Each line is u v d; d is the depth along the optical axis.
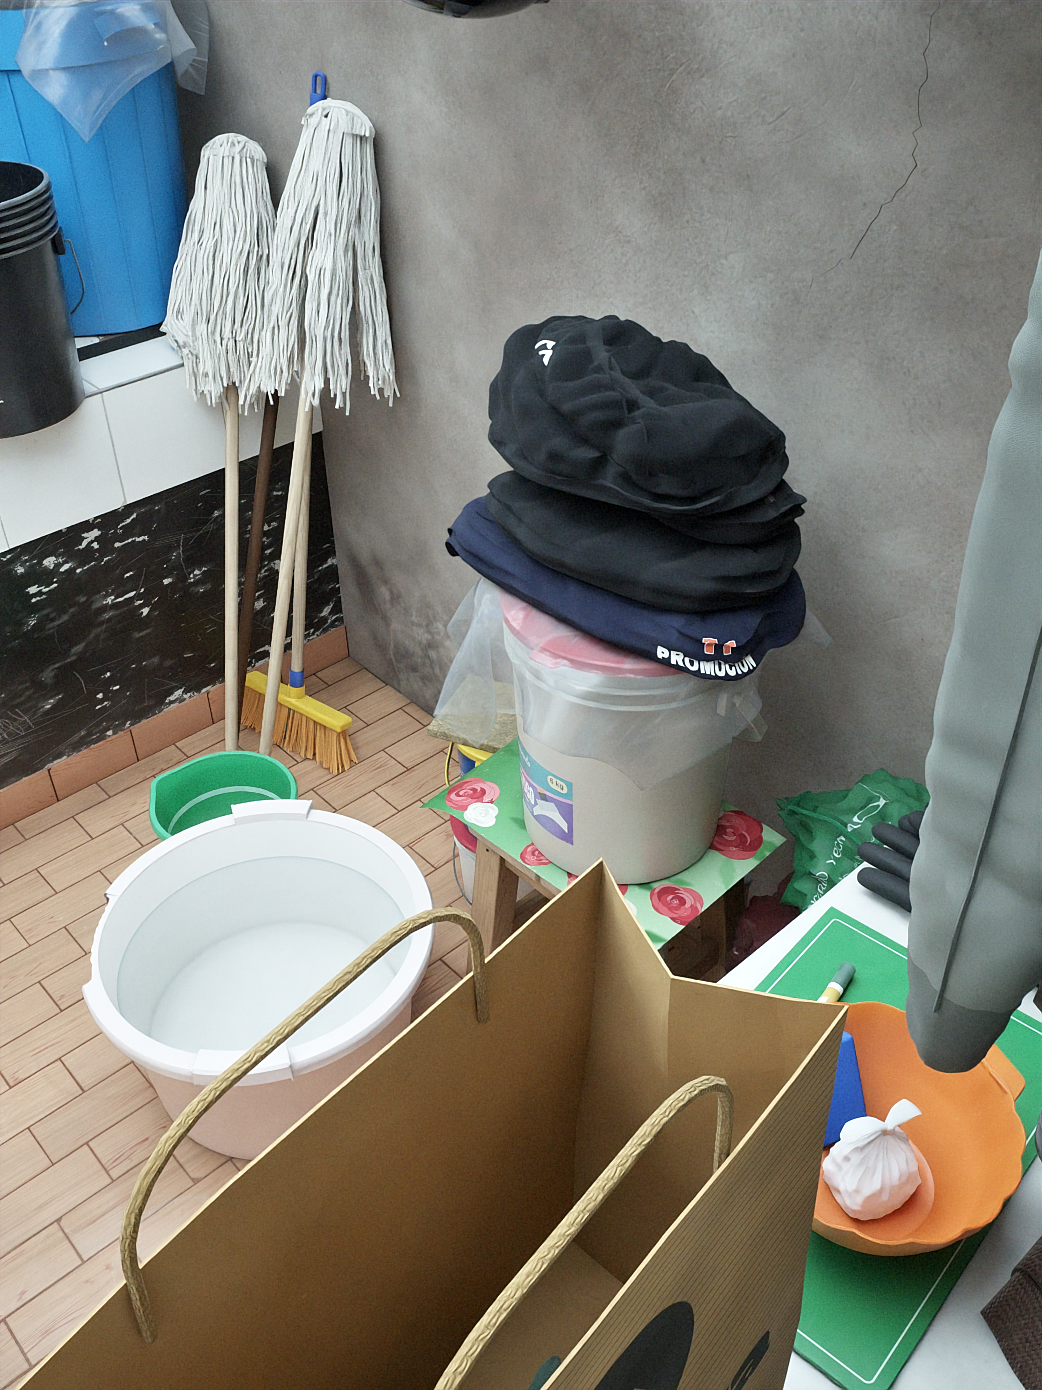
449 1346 0.597
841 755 1.755
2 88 1.936
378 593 2.554
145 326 2.225
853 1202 0.783
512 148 1.733
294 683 2.454
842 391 1.493
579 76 1.590
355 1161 0.436
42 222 1.843
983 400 1.360
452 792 1.798
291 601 2.592
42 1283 1.660
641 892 1.618
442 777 2.450
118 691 2.396
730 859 1.663
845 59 1.311
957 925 0.475
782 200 1.442
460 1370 0.287
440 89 1.790
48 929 2.153
